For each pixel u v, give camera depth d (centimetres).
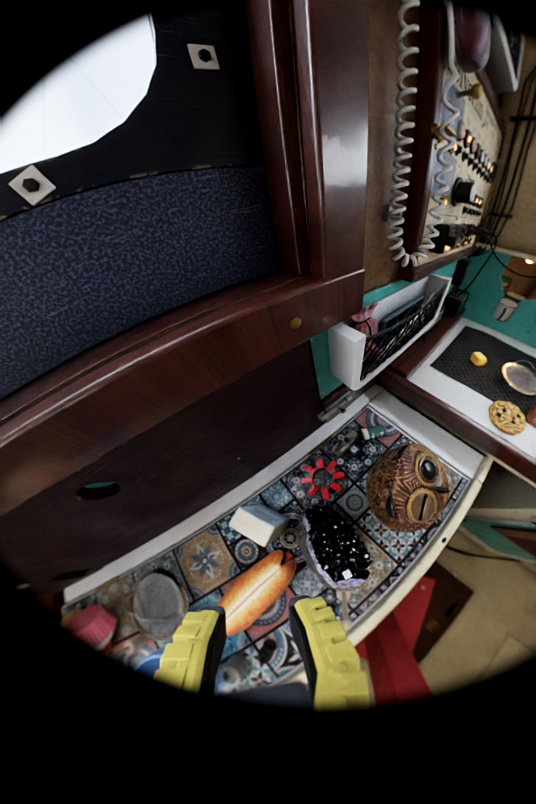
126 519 12.9
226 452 19.5
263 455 26.6
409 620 33.8
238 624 9.7
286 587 15.8
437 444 31.9
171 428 12.6
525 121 17.2
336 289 16.1
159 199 8.2
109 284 8.8
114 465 10.0
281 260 16.3
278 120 7.2
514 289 68.0
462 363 43.5
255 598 12.4
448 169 12.9
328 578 10.3
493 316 52.4
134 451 10.9
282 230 13.6
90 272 7.7
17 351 5.9
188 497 19.1
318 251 13.8
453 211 24.5
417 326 28.4
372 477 21.9
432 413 34.7
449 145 11.2
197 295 13.5
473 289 52.8
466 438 30.3
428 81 8.2
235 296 13.2
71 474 7.5
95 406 7.3
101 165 5.1
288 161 9.1
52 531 6.6
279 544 20.8
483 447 27.6
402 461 19.4
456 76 6.5
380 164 13.2
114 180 6.0
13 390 6.1
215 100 6.1
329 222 12.1
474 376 39.7
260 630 10.7
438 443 32.1
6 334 5.2
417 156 14.3
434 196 15.7
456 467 27.8
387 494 17.1
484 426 30.2
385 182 14.8
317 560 11.8
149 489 13.7
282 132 7.7
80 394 6.6
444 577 45.8
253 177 10.9
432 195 15.7
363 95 6.9
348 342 18.8
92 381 7.1
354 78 5.9
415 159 14.6
